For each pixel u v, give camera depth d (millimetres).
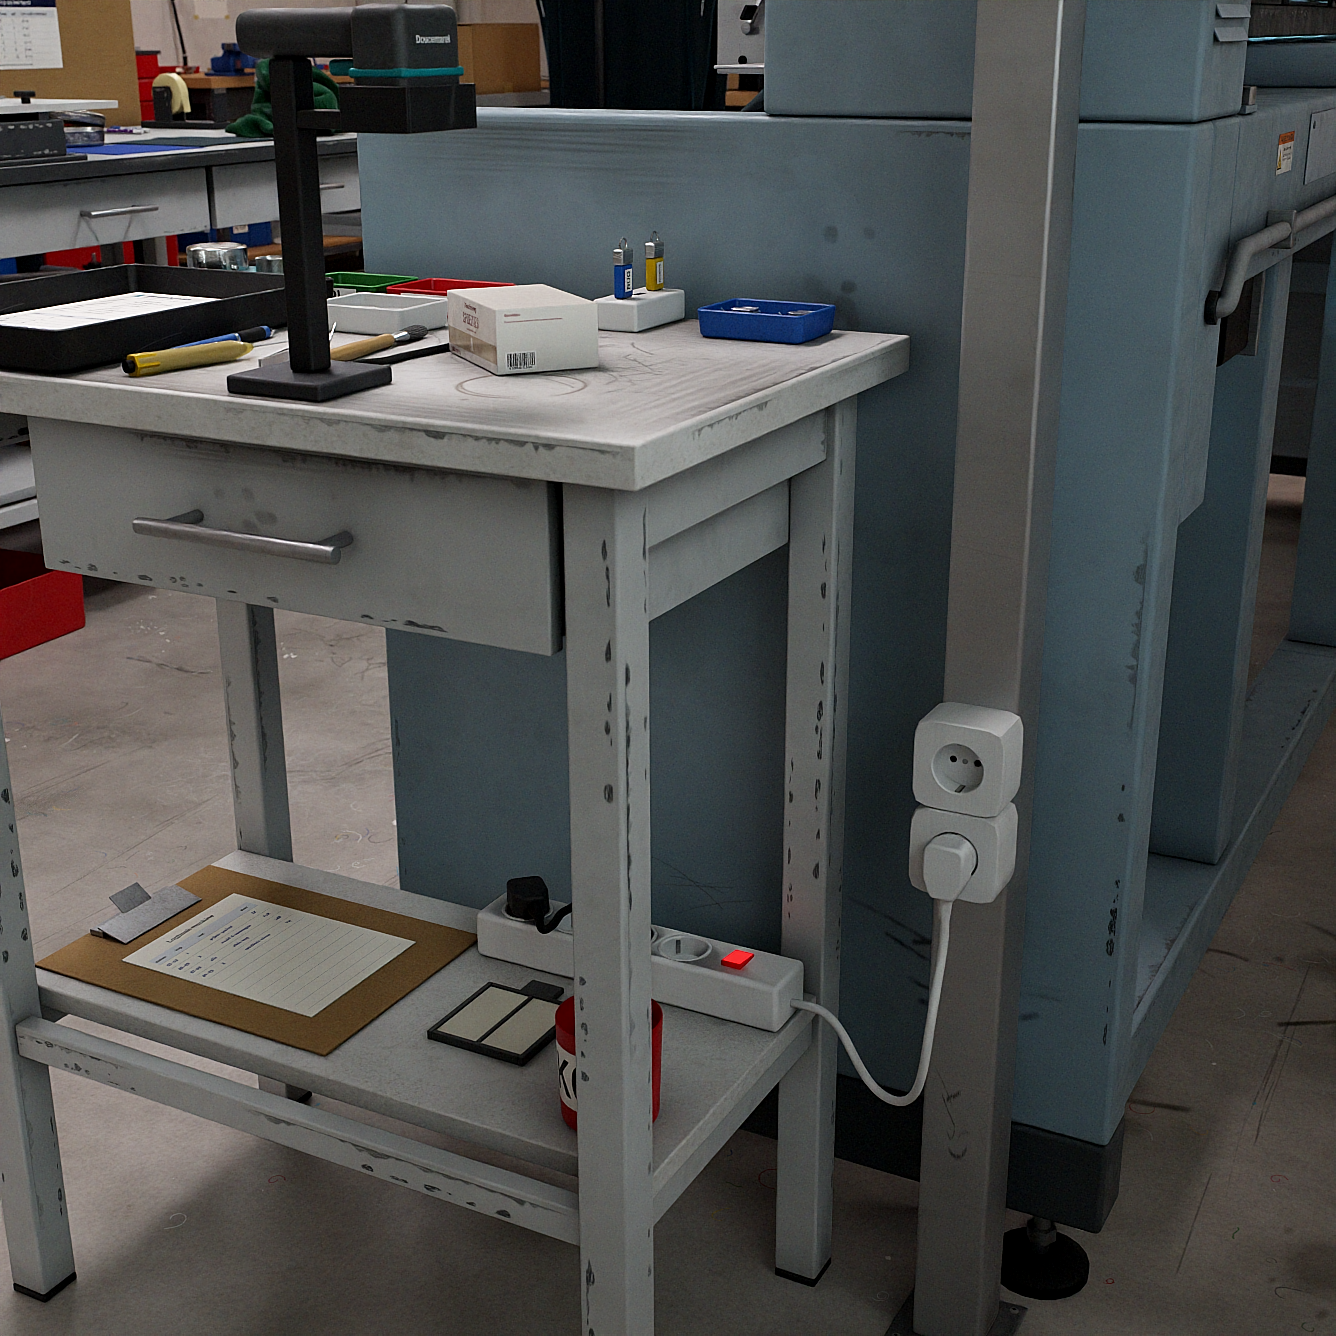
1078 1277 1641
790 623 1459
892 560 1499
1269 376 1918
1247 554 1971
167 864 2493
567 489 1115
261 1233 1728
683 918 1709
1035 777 1496
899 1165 1675
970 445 1322
